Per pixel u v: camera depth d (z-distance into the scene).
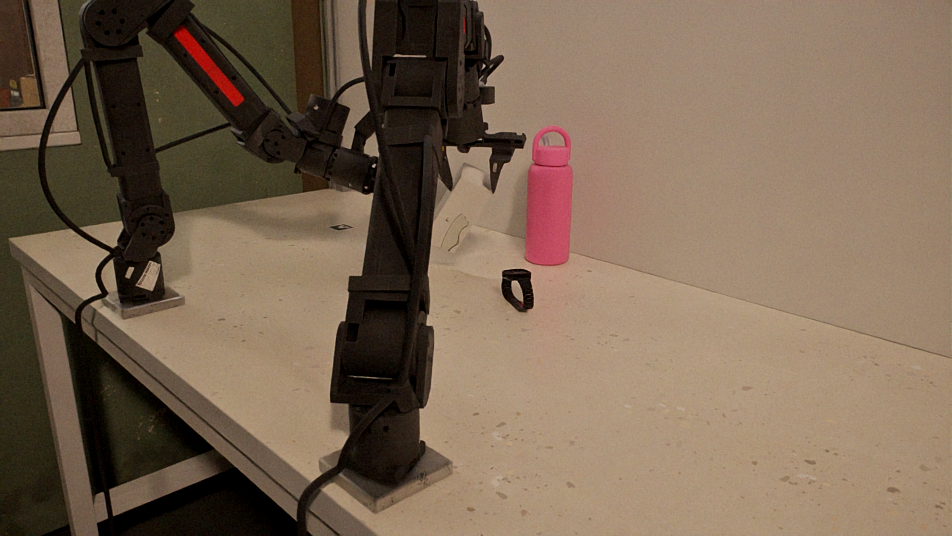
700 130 1.097
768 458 0.694
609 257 1.268
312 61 1.903
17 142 1.562
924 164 0.892
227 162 1.897
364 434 0.619
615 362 0.890
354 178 1.108
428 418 0.756
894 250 0.937
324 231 1.438
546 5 1.255
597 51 1.200
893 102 0.903
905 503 0.630
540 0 1.262
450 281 1.165
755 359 0.904
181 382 0.841
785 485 0.653
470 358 0.895
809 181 0.996
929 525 0.603
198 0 1.753
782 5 0.974
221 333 0.957
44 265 1.213
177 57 0.970
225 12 1.805
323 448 0.700
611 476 0.662
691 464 0.683
